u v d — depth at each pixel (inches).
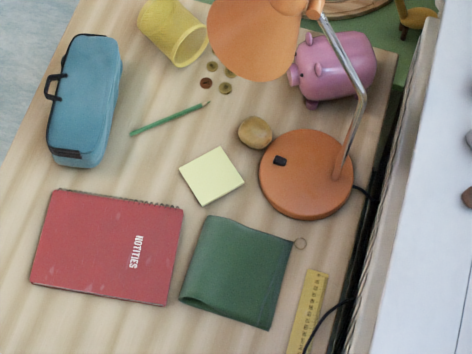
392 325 36.57
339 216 48.74
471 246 38.28
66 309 46.11
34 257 47.53
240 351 45.06
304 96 51.13
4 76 82.69
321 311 46.10
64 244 47.40
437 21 49.68
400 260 37.98
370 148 50.82
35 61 83.50
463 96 42.06
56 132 48.14
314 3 35.78
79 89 49.33
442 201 39.35
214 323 45.78
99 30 54.89
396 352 36.00
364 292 42.08
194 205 49.06
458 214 39.03
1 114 80.64
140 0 56.04
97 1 56.02
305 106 52.18
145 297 45.97
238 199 49.24
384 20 63.37
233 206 49.03
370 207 62.38
